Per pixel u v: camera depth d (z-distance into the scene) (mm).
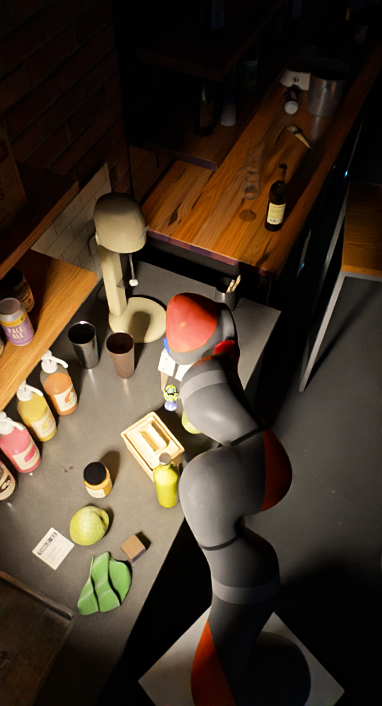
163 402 1794
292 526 2460
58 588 1467
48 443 1704
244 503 994
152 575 1490
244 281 2263
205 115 1950
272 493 1005
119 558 1514
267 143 2561
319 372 2927
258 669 1036
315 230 3164
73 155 1633
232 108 2012
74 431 1729
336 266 3366
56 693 1333
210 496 986
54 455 1682
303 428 2737
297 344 3028
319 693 1391
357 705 2082
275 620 1484
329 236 3513
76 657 1377
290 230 2234
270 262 2130
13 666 1531
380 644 2200
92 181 1767
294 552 2396
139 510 1591
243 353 1910
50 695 1330
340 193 3753
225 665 1020
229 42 1753
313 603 2281
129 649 1692
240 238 2202
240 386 1140
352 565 2370
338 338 3056
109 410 1773
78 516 1491
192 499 994
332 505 2518
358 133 3018
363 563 2376
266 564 1027
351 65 2968
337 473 2606
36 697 1326
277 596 1041
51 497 1607
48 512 1582
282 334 3065
